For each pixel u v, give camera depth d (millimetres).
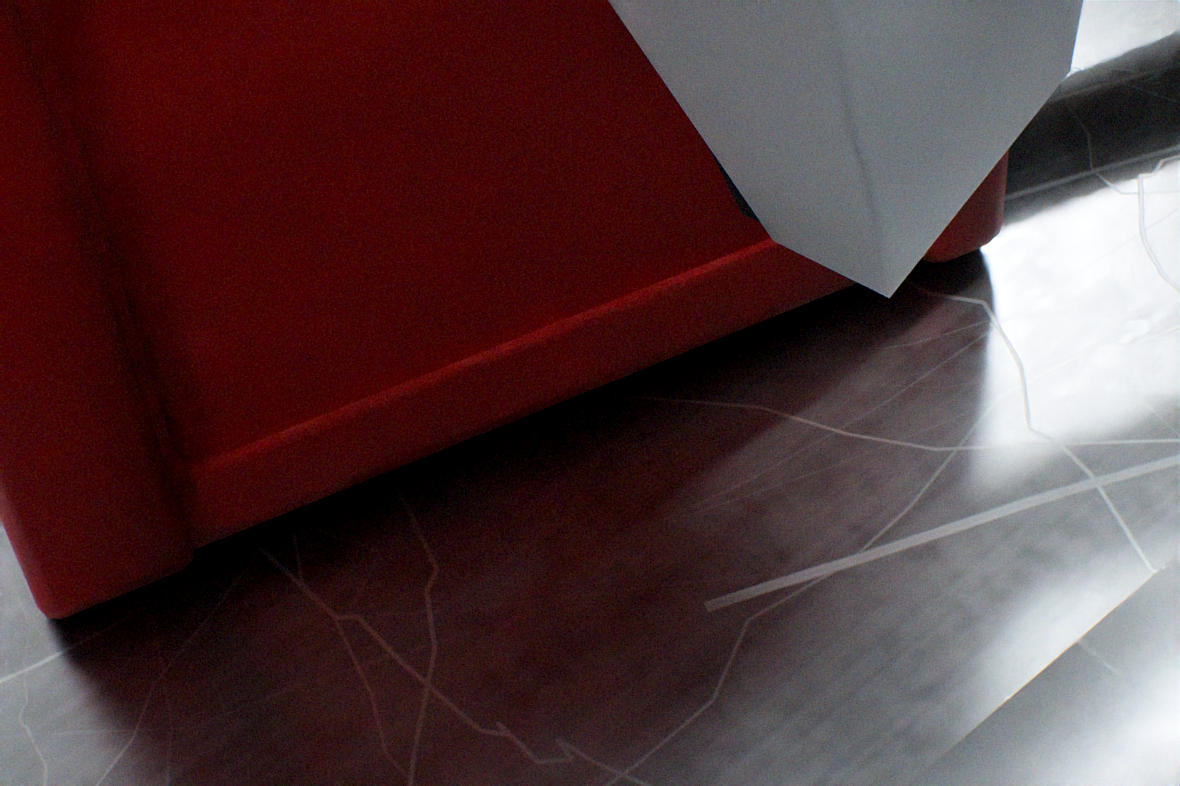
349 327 99
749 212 92
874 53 73
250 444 101
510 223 99
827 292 111
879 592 103
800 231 89
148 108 87
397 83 91
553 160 97
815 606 103
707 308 107
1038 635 101
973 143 87
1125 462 106
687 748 99
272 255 95
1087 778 52
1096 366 110
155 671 103
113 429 96
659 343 108
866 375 110
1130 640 54
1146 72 121
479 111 94
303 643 104
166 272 93
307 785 99
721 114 83
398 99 92
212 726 101
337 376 101
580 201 100
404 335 101
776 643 102
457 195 97
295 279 96
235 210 92
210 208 91
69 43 83
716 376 111
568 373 106
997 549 104
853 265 88
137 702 102
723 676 101
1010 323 112
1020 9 83
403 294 99
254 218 93
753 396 110
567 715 101
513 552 106
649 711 100
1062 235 115
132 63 85
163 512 101
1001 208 111
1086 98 120
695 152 101
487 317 102
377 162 93
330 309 98
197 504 102
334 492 106
